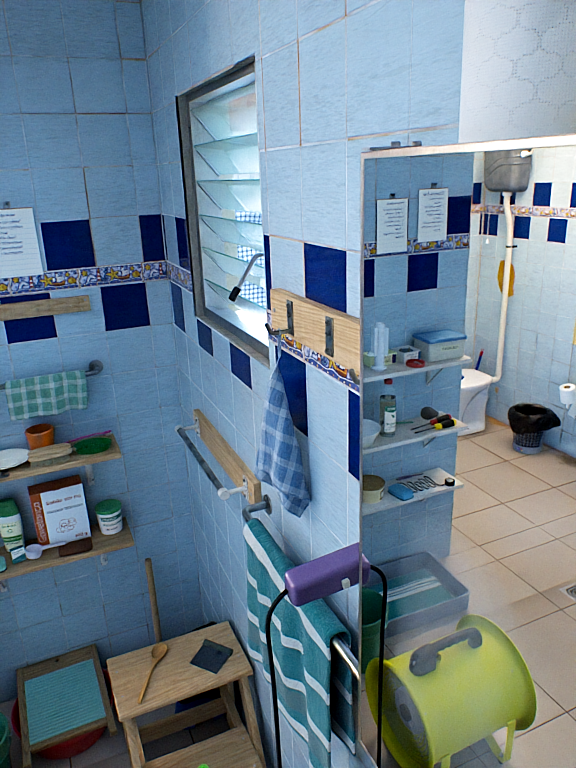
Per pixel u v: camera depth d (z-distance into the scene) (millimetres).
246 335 1467
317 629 1030
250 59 1129
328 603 1185
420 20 651
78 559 2013
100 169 1856
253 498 1468
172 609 2439
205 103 1467
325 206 923
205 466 1611
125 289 1993
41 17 1678
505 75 403
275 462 1123
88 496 2152
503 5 392
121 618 2355
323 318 948
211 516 2033
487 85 414
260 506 1415
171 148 1711
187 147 1645
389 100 728
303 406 1136
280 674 1250
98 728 2049
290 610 1149
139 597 2360
